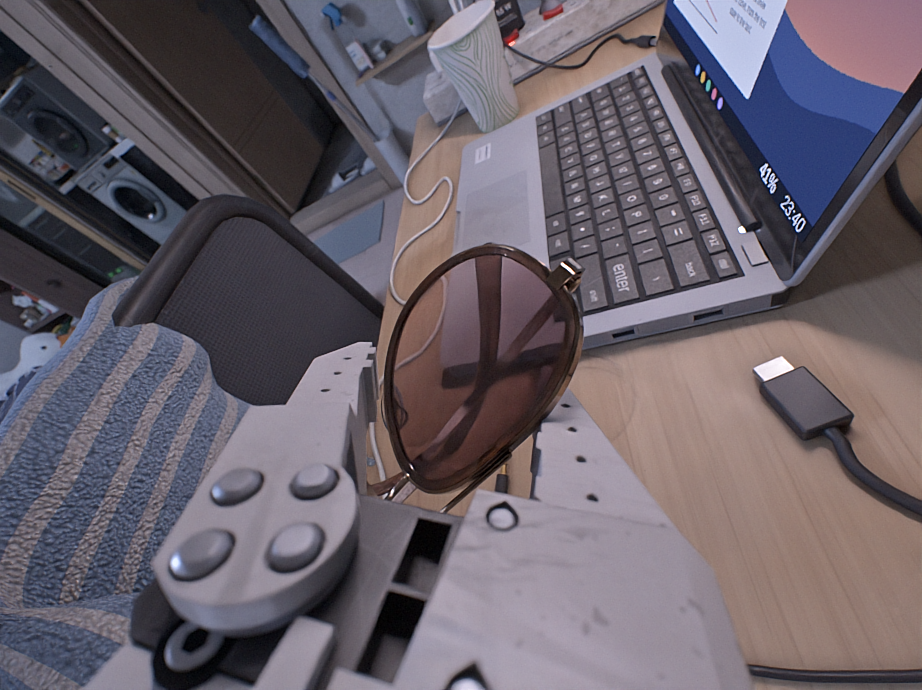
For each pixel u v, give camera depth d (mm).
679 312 229
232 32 2728
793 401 185
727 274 225
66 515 193
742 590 167
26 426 192
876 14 149
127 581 209
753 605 163
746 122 236
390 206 2188
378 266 1902
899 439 169
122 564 208
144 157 2583
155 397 241
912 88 137
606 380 246
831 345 199
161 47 2024
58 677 156
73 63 1809
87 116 3154
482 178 413
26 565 180
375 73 1692
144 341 245
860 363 189
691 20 304
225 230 324
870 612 147
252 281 332
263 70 2914
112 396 223
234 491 50
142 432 228
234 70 2429
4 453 184
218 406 271
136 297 254
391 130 2025
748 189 237
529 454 244
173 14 2135
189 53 2166
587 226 299
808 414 179
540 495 65
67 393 210
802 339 206
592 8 469
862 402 181
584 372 256
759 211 227
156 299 262
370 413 115
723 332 228
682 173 283
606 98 380
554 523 52
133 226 3863
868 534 158
